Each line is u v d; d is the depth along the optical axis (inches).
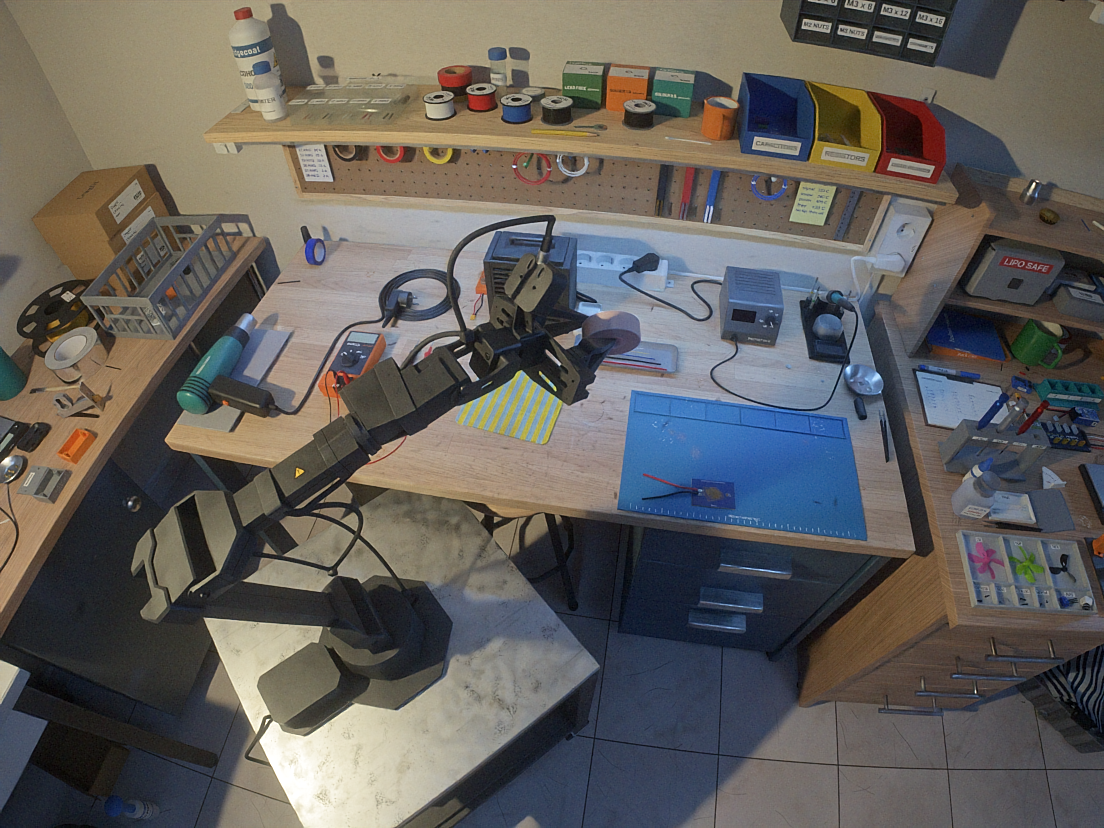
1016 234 33.81
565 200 46.12
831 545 34.04
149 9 37.24
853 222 42.99
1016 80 32.53
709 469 36.88
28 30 38.78
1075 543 32.45
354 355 41.23
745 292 43.16
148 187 48.42
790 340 44.71
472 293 47.93
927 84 34.46
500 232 42.45
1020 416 39.97
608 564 63.66
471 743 30.03
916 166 31.90
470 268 50.10
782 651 53.01
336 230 53.09
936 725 51.54
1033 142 35.39
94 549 38.28
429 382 20.82
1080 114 32.87
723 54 36.03
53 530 33.47
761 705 53.84
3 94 38.73
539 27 36.56
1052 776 47.06
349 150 45.12
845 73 35.29
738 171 34.14
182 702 49.12
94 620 38.34
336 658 32.39
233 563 18.73
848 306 39.54
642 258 46.89
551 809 48.07
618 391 41.17
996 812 45.59
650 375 42.17
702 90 38.24
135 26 38.37
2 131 39.44
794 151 32.92
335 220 52.17
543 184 45.28
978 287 38.13
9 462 36.07
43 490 34.83
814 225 43.90
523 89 38.45
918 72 34.01
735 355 43.35
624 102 35.32
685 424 39.18
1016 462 36.83
